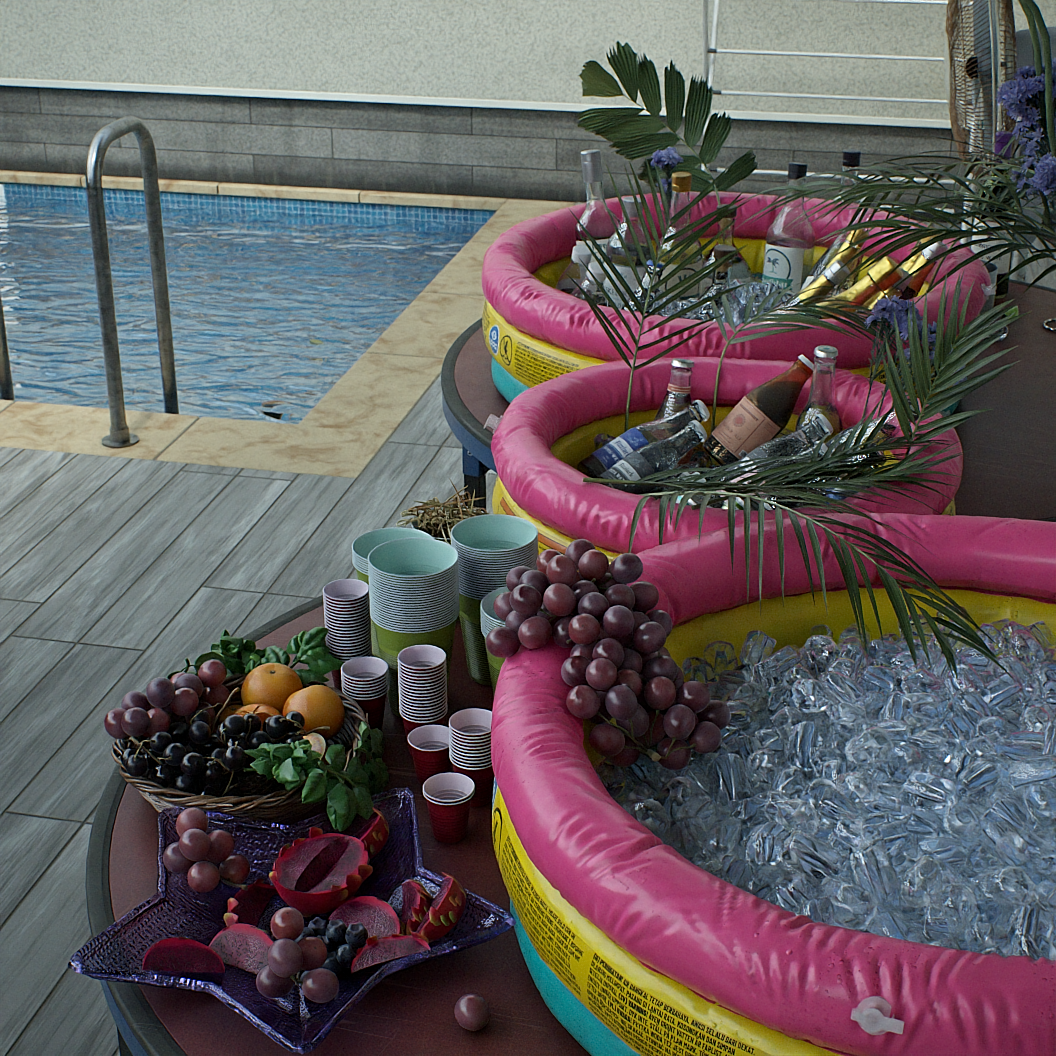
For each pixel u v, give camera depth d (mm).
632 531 1961
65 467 4537
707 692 1610
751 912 1285
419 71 6826
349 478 4471
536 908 1454
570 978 1417
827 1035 1240
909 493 2049
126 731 1791
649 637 1624
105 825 1789
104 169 7312
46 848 3031
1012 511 2480
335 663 1950
